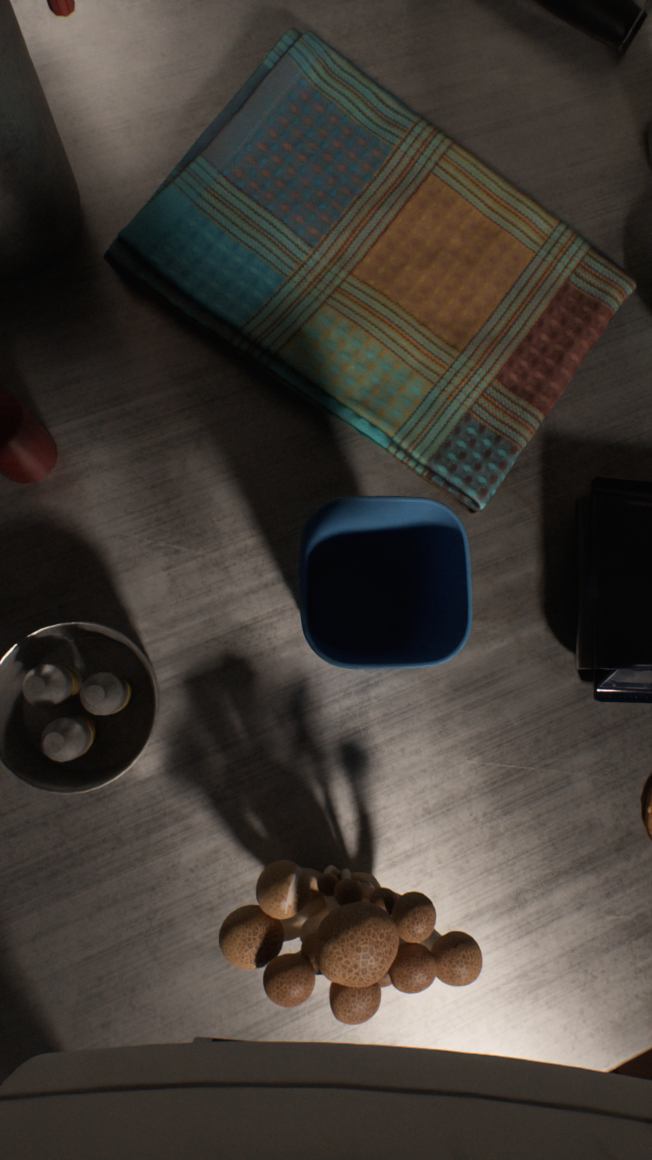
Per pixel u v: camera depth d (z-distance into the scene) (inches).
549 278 15.73
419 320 15.18
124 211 15.30
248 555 14.50
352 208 15.38
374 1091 2.12
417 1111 2.05
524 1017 13.78
